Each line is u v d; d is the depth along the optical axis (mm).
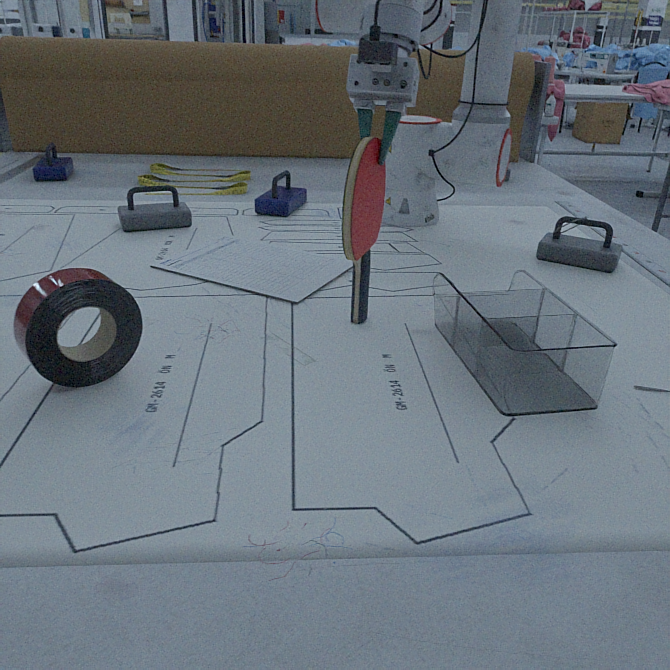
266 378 745
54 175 1588
